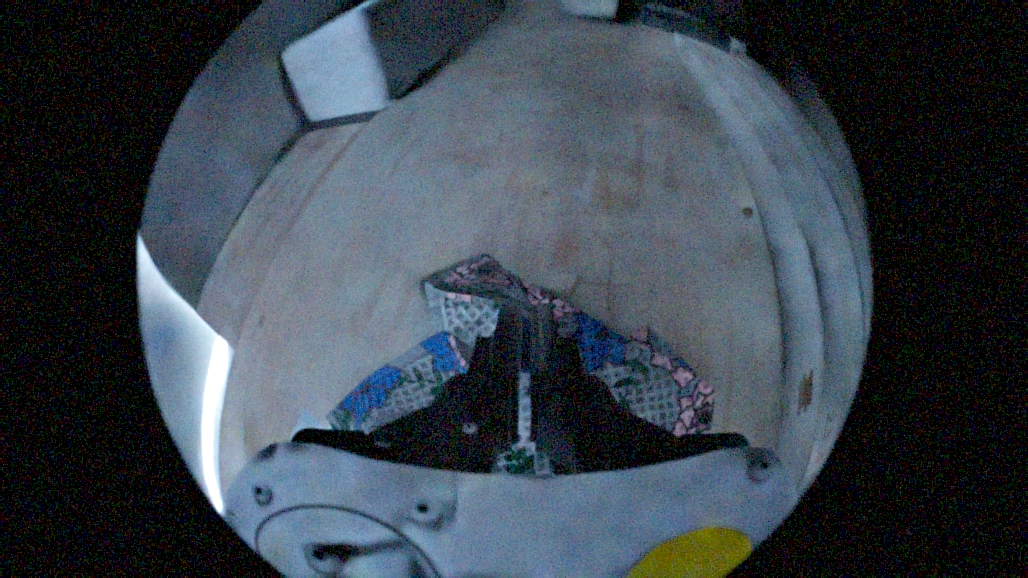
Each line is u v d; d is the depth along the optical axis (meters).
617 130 0.407
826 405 0.115
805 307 0.193
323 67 0.395
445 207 0.353
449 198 0.360
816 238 0.200
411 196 0.369
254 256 0.359
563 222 0.328
